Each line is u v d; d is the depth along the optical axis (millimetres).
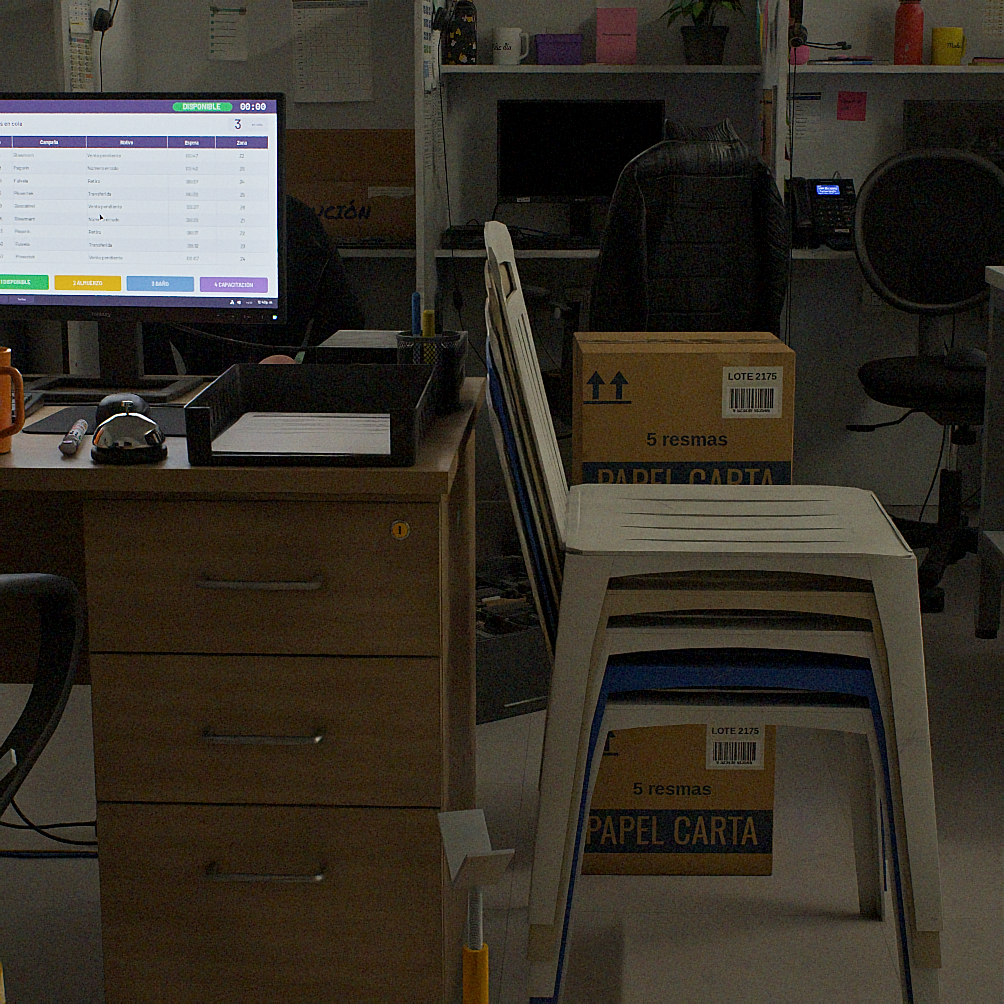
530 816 3185
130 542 2215
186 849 2286
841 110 5305
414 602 2213
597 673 2306
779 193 4473
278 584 2178
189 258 2618
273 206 2594
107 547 2217
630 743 2904
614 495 2601
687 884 2914
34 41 5373
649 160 4293
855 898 2863
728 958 2667
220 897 2296
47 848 3050
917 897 2306
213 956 2311
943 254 4773
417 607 2214
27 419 2471
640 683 2310
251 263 2608
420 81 4613
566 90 5332
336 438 2280
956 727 3624
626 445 2811
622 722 2320
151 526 2210
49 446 2287
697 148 4349
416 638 2221
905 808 2296
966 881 2924
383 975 2306
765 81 4954
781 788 3311
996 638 4205
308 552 2207
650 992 2567
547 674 3717
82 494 2205
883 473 5501
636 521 2464
